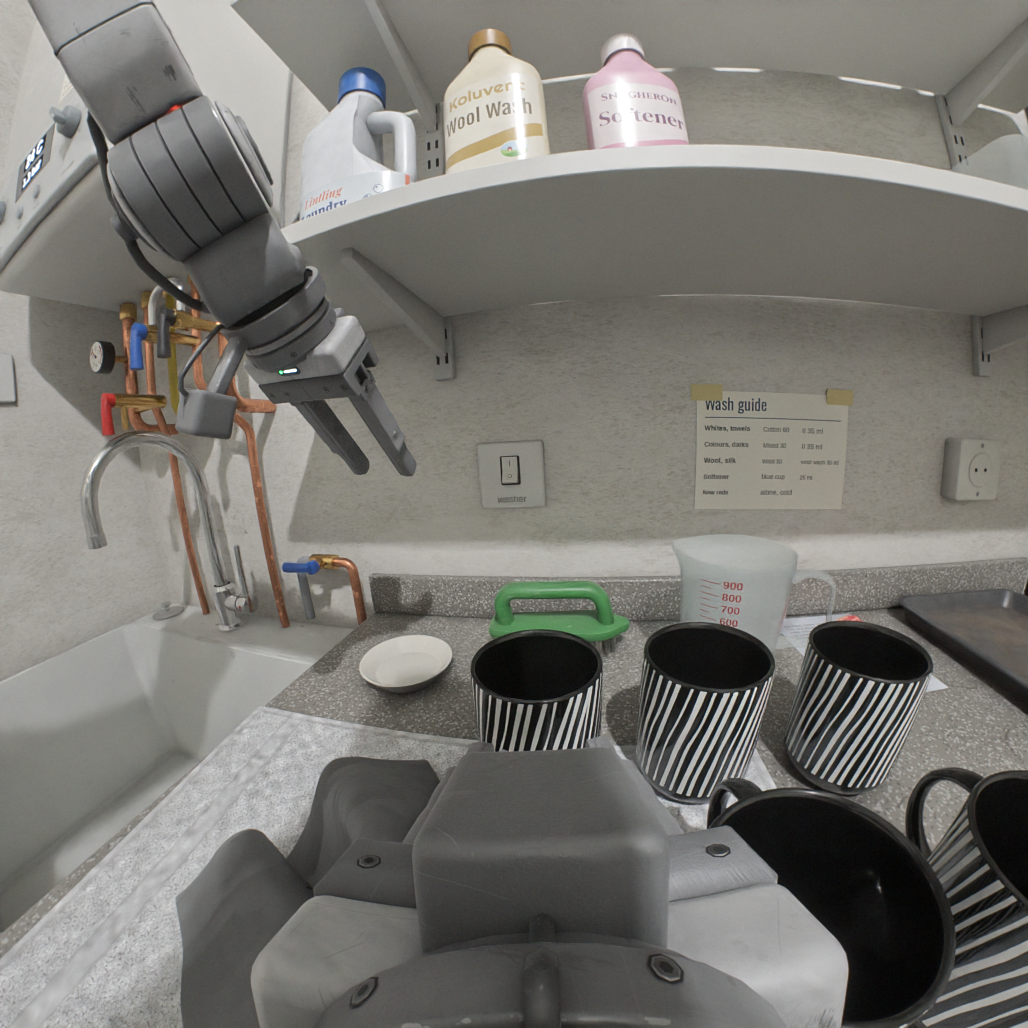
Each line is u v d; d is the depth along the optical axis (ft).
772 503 1.406
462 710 1.090
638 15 0.813
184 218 0.385
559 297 1.330
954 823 0.272
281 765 0.822
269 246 0.493
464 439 1.615
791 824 0.361
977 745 0.575
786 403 1.313
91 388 1.713
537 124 0.801
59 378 1.505
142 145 0.301
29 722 1.193
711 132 1.118
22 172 0.720
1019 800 0.254
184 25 0.694
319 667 1.329
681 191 0.647
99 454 1.198
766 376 1.314
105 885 0.412
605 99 0.803
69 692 1.444
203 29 0.766
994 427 1.092
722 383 1.359
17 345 1.240
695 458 1.443
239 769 0.791
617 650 1.364
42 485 1.457
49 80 0.653
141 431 1.392
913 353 1.138
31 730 1.192
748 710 0.584
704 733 0.603
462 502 1.677
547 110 1.222
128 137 0.300
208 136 0.330
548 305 1.428
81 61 0.206
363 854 0.192
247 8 0.633
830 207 0.607
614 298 1.372
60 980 0.232
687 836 0.196
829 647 0.759
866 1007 0.185
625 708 1.042
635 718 0.993
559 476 1.569
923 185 0.452
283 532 1.922
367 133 0.974
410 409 1.634
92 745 1.494
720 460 1.418
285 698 1.129
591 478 1.545
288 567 1.680
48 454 1.484
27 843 0.980
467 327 1.509
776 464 1.371
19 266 0.888
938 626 0.986
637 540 1.560
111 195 0.358
